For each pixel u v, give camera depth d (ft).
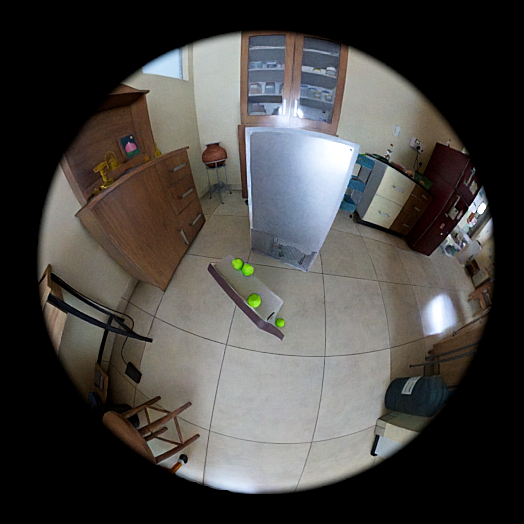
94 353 0.904
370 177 3.484
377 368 1.701
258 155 1.589
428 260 3.740
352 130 2.784
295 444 0.906
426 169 2.171
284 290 2.915
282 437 1.041
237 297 1.672
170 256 2.631
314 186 1.622
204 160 3.623
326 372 1.850
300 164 1.467
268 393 1.654
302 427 1.165
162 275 2.414
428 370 1.106
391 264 3.459
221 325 2.403
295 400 1.553
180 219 2.763
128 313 2.210
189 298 2.690
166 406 1.161
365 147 3.127
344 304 2.699
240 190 5.895
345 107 2.125
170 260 2.647
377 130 2.335
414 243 3.757
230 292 1.733
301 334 2.342
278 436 1.060
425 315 2.195
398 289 2.867
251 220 2.700
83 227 0.949
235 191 5.830
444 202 1.741
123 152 1.227
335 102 1.621
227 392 1.620
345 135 3.052
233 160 4.731
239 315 2.551
